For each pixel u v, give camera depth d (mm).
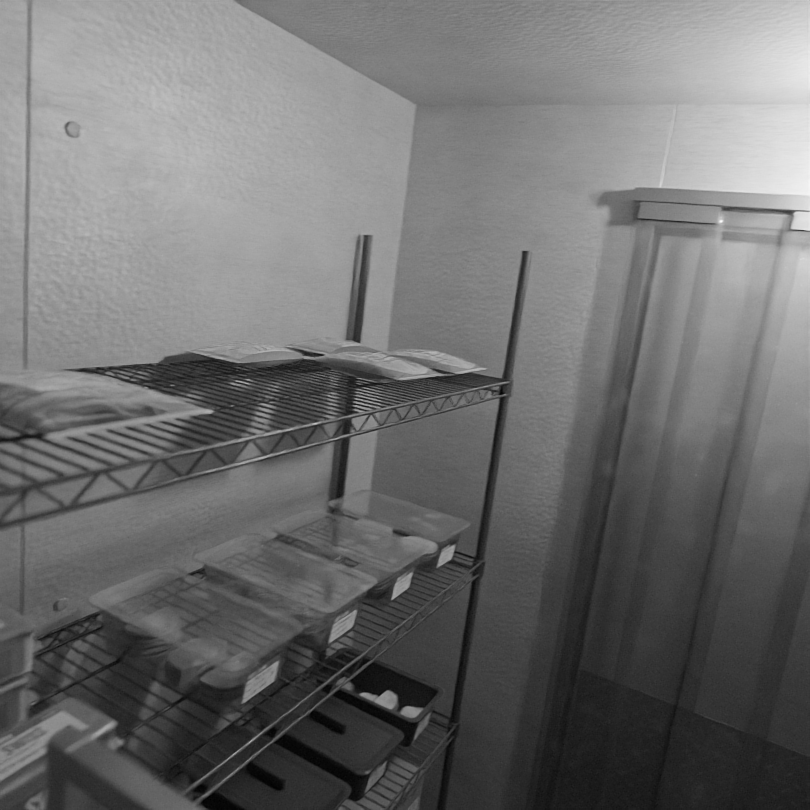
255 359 1277
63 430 684
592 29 1187
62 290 1092
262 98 1382
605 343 1708
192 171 1267
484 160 1808
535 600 1879
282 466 1691
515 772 1970
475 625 1980
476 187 1827
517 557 1891
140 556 1349
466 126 1822
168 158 1216
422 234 1921
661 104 1584
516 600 1907
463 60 1445
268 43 1366
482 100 1746
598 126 1658
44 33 987
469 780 2049
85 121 1068
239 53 1307
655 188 1574
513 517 1883
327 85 1547
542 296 1773
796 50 1165
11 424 711
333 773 1492
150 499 1341
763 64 1249
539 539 1853
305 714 1096
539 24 1194
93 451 1204
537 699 1910
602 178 1667
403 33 1327
